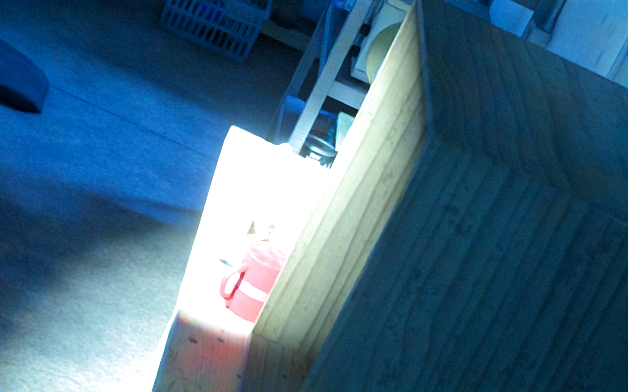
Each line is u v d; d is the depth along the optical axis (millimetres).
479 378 1616
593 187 1614
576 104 1915
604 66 3253
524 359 1607
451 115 1616
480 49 1947
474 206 1552
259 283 2313
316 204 2207
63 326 4016
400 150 2175
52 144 5023
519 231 1559
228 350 2227
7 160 4761
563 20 3801
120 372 3939
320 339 2278
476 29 2041
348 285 2248
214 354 2197
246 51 6663
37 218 4501
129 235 4676
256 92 6440
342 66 4208
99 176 4964
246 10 6585
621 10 3315
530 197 1546
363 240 2223
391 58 2131
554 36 3821
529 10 4249
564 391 1617
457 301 1588
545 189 1543
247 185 2581
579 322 1590
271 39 7239
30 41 5777
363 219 2212
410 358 1611
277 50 7122
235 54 6670
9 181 4636
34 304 4050
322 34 4917
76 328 4037
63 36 5989
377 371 1618
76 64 5779
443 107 1629
